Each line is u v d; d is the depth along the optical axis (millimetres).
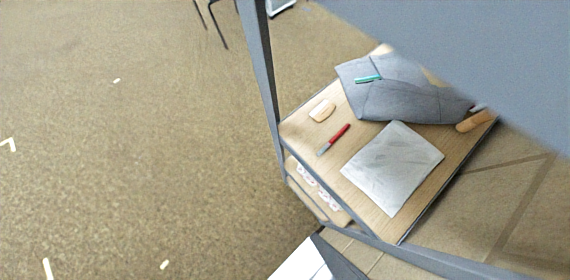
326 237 858
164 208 1202
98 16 2029
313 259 1068
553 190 222
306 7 2038
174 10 2052
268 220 1164
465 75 77
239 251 1097
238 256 1087
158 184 1267
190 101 1546
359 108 464
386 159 409
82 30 1938
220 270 1060
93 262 1086
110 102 1554
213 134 1417
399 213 368
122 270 1067
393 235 352
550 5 51
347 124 438
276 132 423
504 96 72
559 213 197
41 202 1230
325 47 1781
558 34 53
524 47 60
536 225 205
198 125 1451
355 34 1849
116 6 2099
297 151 424
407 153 414
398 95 467
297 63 1702
